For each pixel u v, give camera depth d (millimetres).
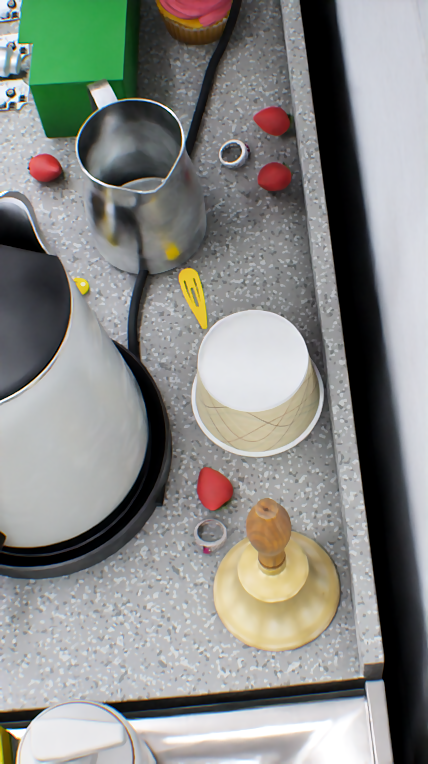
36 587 873
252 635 848
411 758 1080
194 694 842
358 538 844
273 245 985
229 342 890
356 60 927
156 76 1055
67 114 1004
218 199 1003
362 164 971
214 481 879
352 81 982
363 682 859
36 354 704
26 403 715
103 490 834
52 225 996
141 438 863
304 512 894
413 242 696
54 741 668
